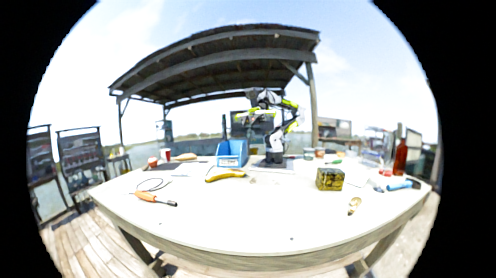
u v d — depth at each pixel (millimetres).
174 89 2813
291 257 158
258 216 245
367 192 226
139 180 464
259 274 466
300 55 1233
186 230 204
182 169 586
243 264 180
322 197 275
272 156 564
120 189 353
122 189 355
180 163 773
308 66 1292
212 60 1471
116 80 1502
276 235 184
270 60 1682
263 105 485
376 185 240
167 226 208
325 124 3088
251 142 3103
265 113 425
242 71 2314
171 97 3639
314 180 391
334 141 2763
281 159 571
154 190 370
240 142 855
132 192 341
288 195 319
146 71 1712
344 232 140
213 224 226
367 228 118
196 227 215
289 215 233
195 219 241
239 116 507
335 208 215
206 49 1529
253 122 418
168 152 842
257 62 2025
